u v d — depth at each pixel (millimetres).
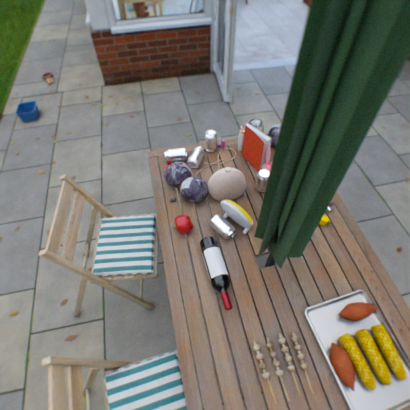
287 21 4547
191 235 1292
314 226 946
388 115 3073
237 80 3440
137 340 1709
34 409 1487
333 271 1196
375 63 506
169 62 3327
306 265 1211
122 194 2375
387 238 2151
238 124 2937
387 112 3104
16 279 1924
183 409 1112
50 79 3400
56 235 1249
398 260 2042
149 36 3050
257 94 3267
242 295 1132
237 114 3037
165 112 3047
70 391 948
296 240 1034
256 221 1341
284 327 1061
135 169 2545
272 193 946
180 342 1026
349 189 2435
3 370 1594
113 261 1487
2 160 2605
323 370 977
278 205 885
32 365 1614
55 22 4500
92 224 1736
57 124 2918
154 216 1672
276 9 4857
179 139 2788
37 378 1576
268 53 3870
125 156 2642
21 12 4686
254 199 1419
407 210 2309
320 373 971
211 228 1316
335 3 444
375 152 2716
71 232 1343
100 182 2452
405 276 1969
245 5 4949
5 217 2226
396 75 527
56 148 2702
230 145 1651
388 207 2324
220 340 1032
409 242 2131
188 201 1352
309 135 651
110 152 2673
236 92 3286
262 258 2042
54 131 2852
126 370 1195
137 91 3283
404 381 953
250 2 5043
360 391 937
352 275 1186
